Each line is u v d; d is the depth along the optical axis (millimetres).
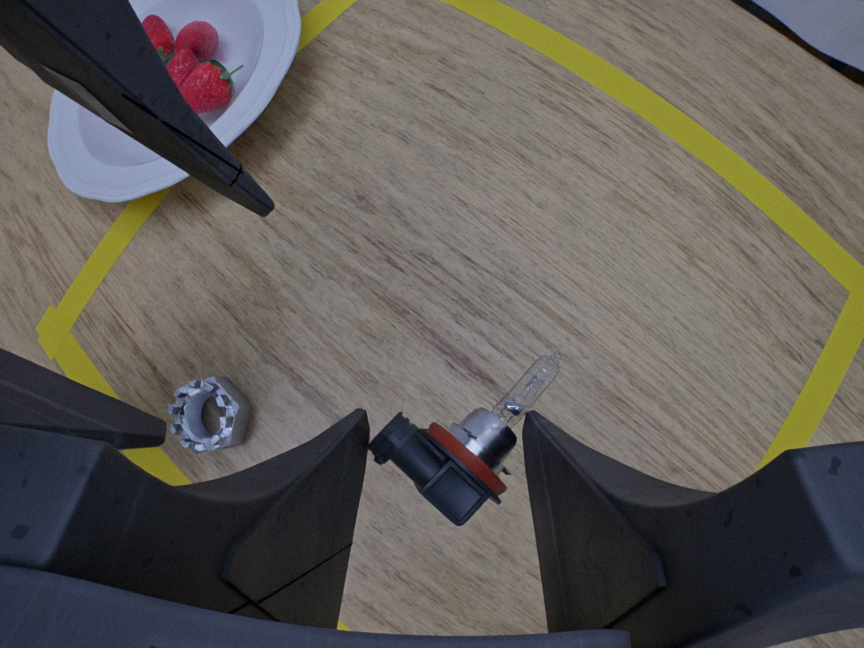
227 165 94
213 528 53
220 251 339
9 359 91
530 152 333
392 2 368
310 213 338
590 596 77
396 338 318
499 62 348
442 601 286
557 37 349
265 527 67
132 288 341
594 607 74
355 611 289
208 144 87
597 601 73
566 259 318
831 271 300
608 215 321
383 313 321
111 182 311
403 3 367
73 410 88
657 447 292
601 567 73
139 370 329
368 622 287
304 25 370
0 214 371
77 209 360
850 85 325
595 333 308
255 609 63
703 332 302
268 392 318
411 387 312
